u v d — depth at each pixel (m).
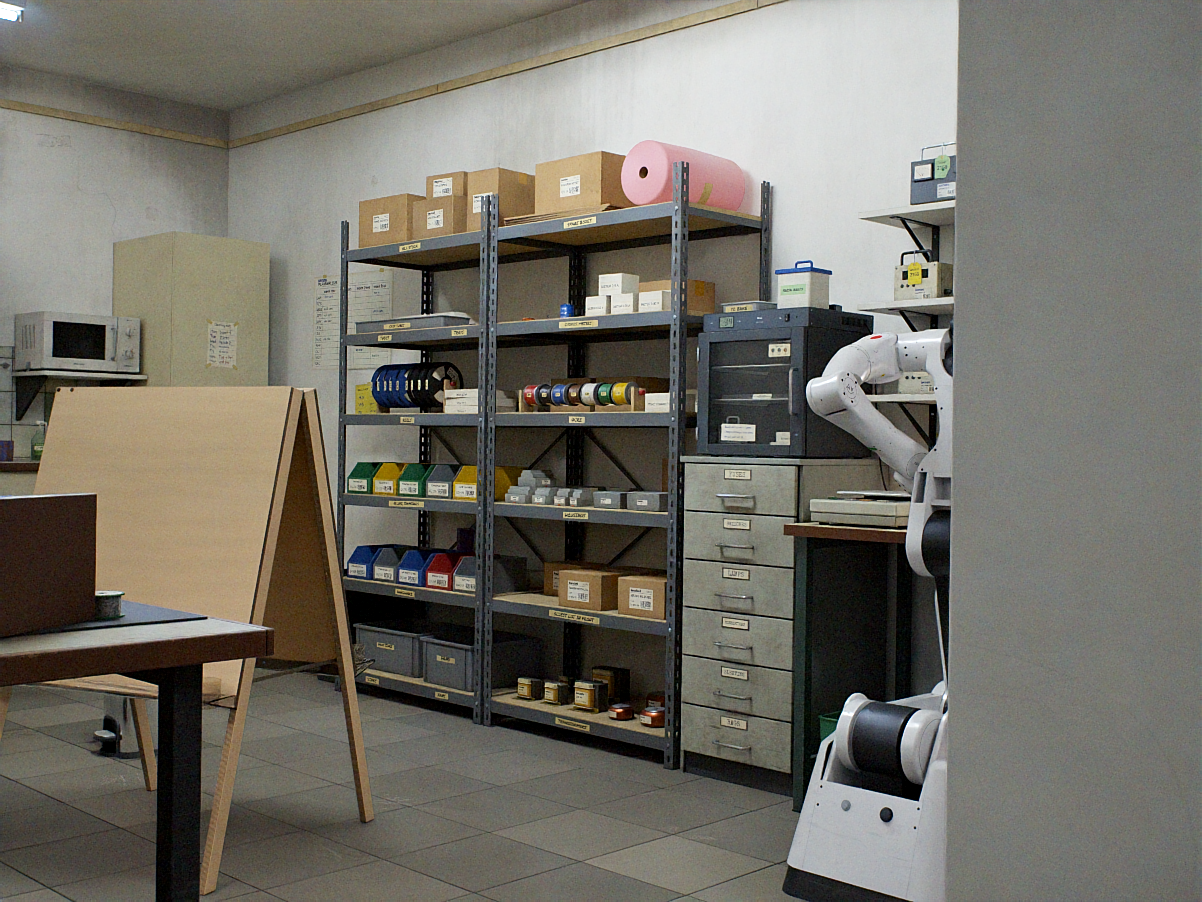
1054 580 0.749
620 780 4.133
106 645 1.553
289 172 6.656
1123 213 0.724
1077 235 0.742
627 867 3.286
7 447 5.826
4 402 6.240
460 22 5.505
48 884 3.101
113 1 5.304
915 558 3.106
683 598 4.221
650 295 4.434
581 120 5.246
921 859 2.734
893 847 2.781
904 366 3.240
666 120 4.941
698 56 4.838
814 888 2.879
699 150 4.830
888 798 2.823
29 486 5.735
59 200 6.420
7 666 1.472
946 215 3.965
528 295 5.447
